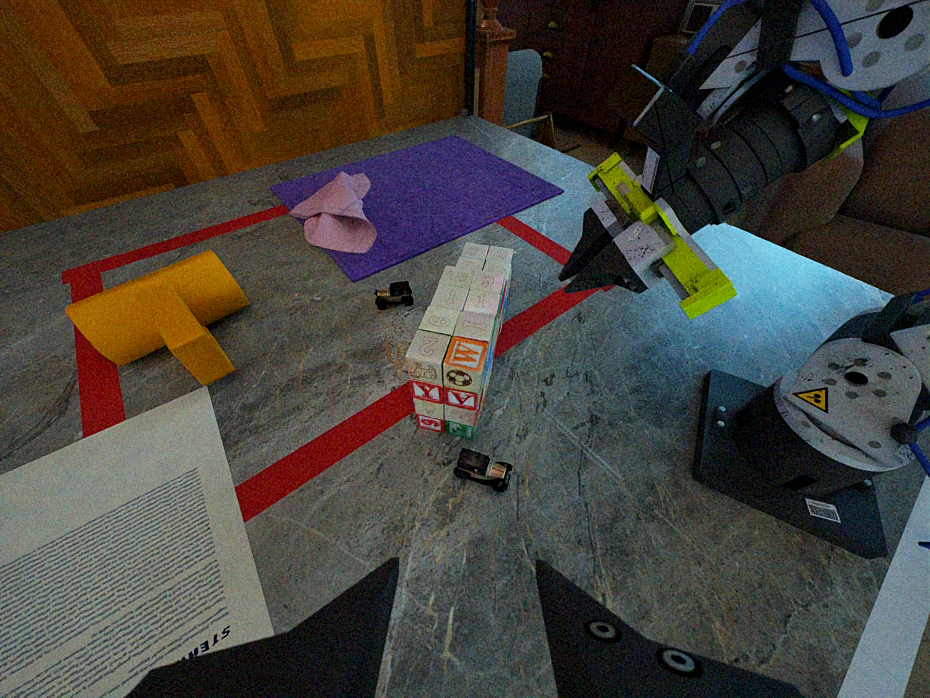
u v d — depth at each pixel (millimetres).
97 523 302
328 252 552
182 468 333
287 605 267
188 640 253
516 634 257
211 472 331
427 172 737
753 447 320
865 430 252
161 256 548
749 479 317
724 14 230
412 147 822
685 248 258
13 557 285
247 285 506
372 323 459
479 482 320
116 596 269
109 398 382
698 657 71
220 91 645
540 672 244
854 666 250
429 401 314
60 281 507
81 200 620
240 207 646
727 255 564
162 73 587
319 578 278
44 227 598
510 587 276
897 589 280
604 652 72
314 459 341
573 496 321
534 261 549
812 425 277
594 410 379
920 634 262
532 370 412
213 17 584
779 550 294
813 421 282
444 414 327
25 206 584
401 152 803
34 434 355
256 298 488
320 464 337
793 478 300
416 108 891
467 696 236
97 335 361
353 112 806
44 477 327
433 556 289
